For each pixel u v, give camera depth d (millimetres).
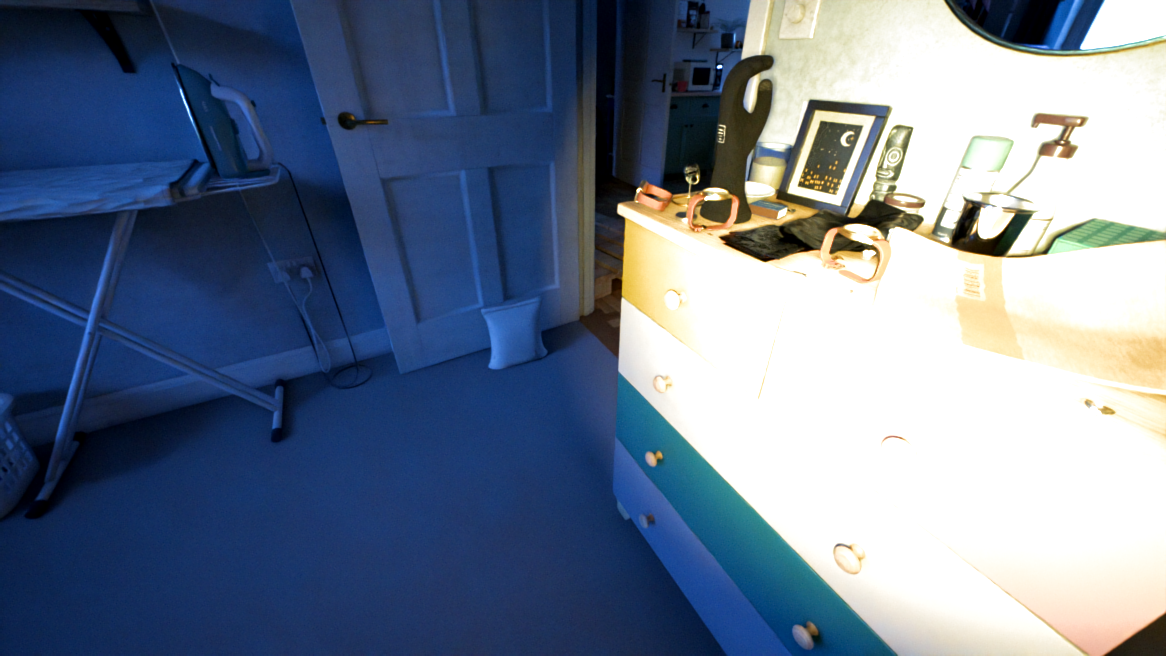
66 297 1361
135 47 1200
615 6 6308
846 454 535
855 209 818
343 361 1896
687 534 941
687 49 4691
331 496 1341
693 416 804
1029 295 492
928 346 424
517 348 1874
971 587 445
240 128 1387
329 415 1639
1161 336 418
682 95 4413
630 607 1089
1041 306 478
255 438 1534
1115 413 340
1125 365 391
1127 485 326
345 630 1032
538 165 1761
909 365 442
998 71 646
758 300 594
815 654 680
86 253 1338
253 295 1618
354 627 1038
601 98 6845
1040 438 364
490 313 1786
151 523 1252
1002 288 507
